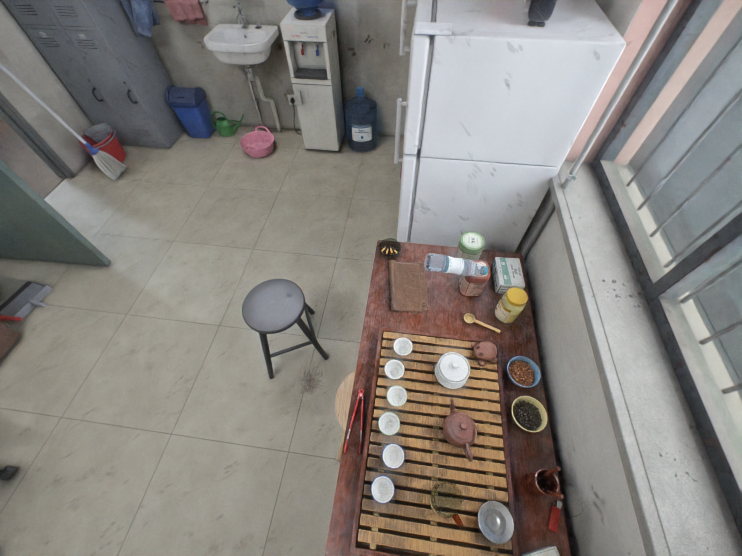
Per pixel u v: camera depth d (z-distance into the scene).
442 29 0.885
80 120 2.809
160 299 2.086
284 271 2.202
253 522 1.428
